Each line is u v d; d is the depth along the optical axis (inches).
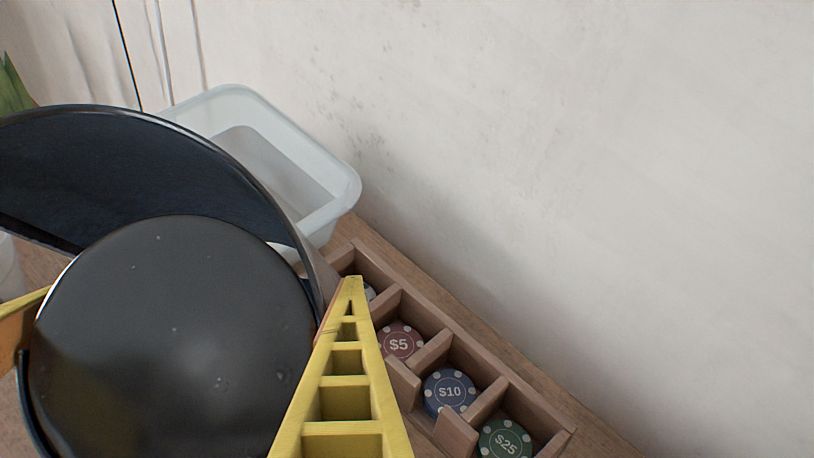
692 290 17.37
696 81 14.41
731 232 15.68
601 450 19.59
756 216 15.01
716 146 14.84
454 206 22.87
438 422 18.17
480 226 22.40
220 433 5.53
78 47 42.90
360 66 22.65
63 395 5.56
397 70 21.37
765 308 16.07
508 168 20.00
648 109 15.59
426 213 24.29
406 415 19.51
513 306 23.37
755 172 14.50
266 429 5.54
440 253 24.97
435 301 22.42
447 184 22.53
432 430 19.17
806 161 13.60
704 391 18.90
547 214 19.80
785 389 16.86
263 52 26.74
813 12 12.15
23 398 5.56
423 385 20.05
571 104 17.11
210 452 5.51
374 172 25.39
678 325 18.33
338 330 4.89
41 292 6.29
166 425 5.54
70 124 6.21
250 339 5.64
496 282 23.37
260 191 5.82
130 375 5.59
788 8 12.41
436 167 22.48
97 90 44.62
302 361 5.62
